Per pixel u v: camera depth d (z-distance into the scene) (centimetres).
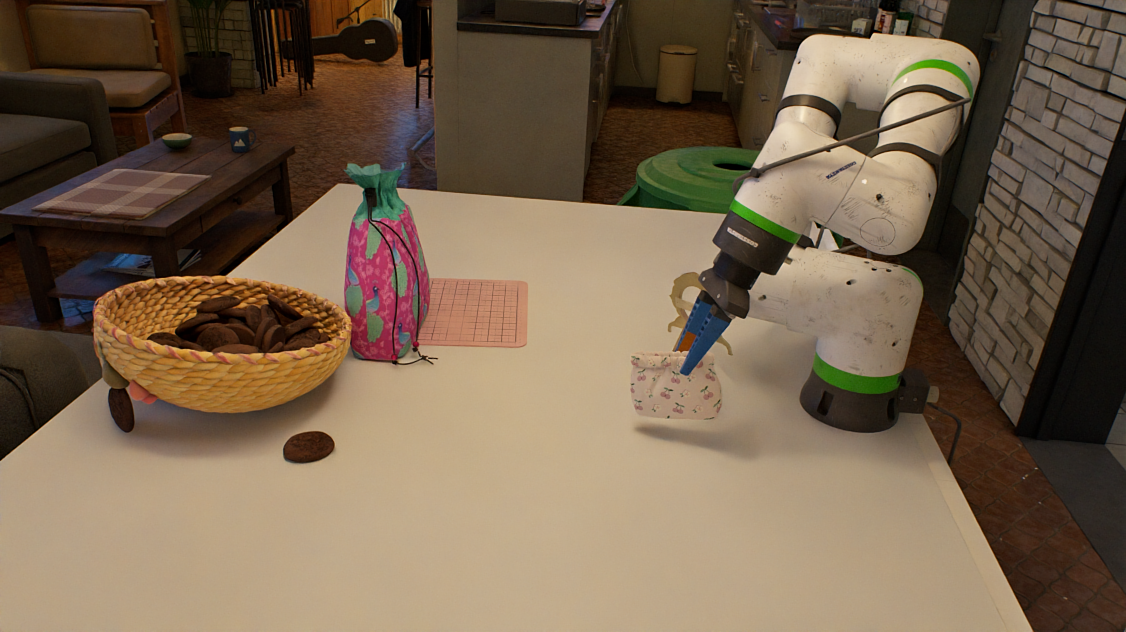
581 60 420.2
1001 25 362.5
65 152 390.7
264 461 119.4
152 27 501.7
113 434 123.7
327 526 107.7
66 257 361.0
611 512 112.7
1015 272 283.6
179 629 91.9
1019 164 287.7
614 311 168.9
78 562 100.3
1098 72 241.8
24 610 93.4
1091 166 240.8
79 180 321.0
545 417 132.8
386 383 140.0
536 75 425.8
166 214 292.5
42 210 288.8
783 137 110.3
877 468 124.6
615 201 464.0
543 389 140.5
